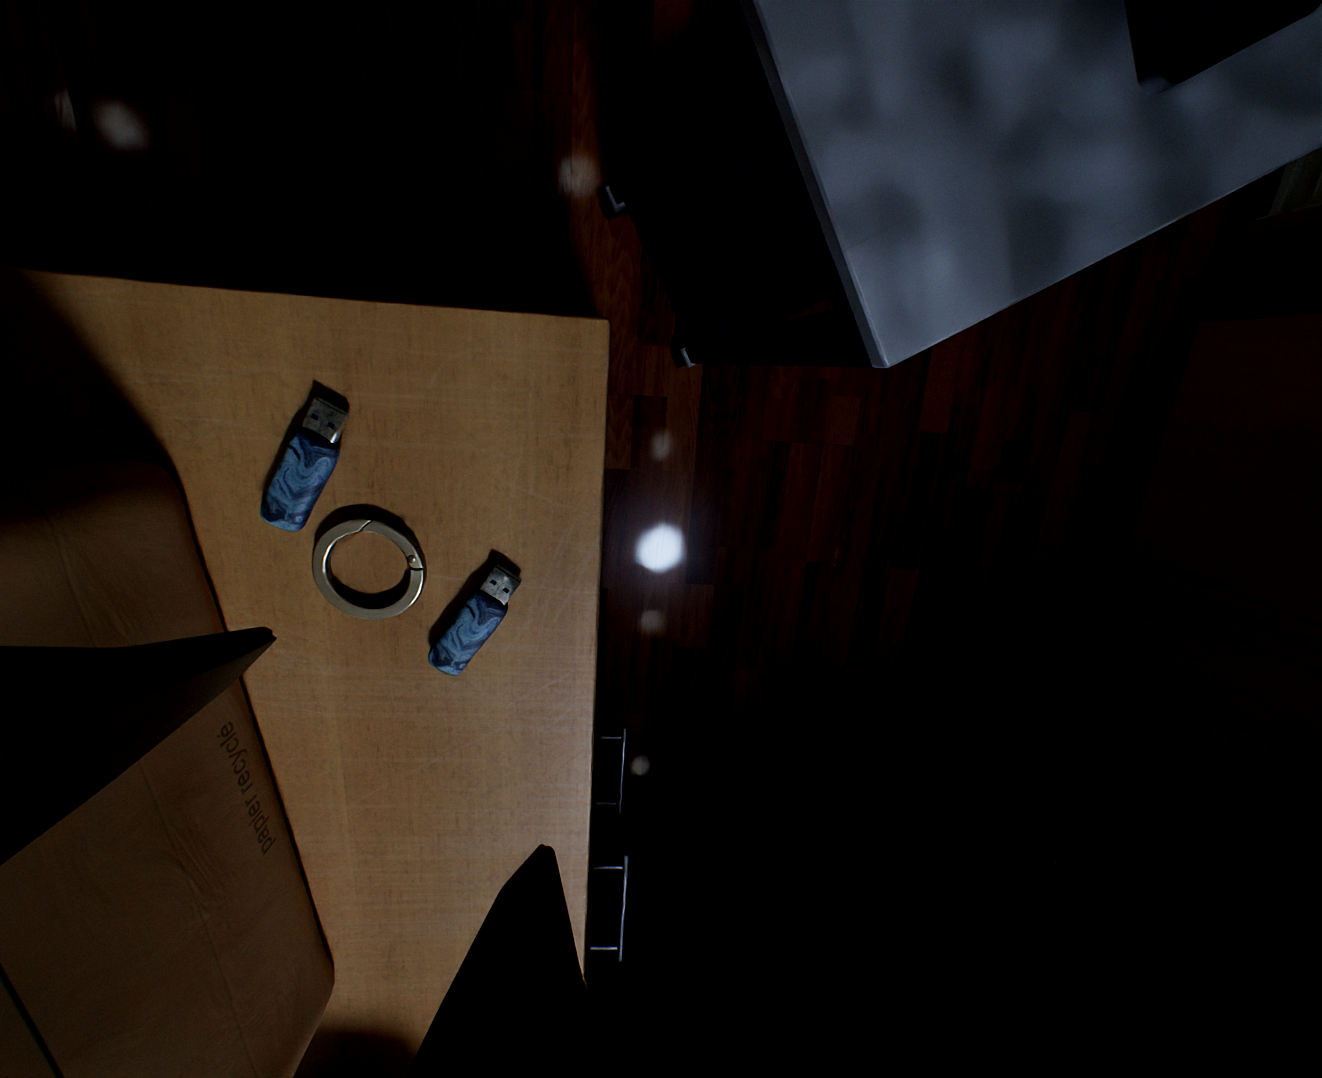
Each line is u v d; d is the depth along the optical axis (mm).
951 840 1495
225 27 909
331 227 994
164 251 987
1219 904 988
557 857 278
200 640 79
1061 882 1314
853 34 233
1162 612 1102
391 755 255
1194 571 1047
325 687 244
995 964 1604
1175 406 1097
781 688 1325
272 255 1000
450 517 227
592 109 974
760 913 1517
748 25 241
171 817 198
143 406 207
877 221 253
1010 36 237
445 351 210
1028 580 1294
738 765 1377
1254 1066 901
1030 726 1410
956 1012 1681
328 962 279
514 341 210
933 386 1153
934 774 1430
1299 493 898
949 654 1334
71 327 199
